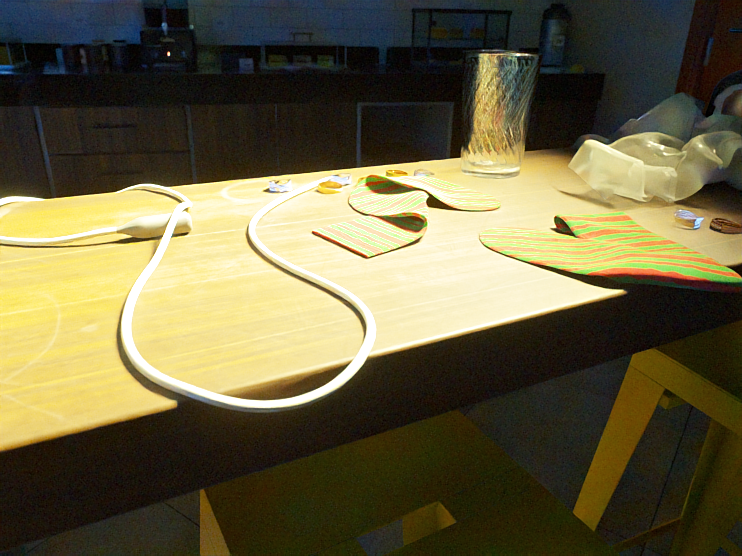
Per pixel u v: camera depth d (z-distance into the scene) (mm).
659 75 3048
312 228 447
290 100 2826
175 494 263
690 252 408
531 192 550
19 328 300
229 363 274
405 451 633
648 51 3080
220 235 429
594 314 350
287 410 273
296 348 288
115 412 240
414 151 3414
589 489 981
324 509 557
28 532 237
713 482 1167
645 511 1580
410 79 2912
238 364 274
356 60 3419
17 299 329
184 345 288
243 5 3197
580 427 1898
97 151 2756
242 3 3192
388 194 525
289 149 2949
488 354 321
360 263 387
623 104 3270
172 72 2709
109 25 3096
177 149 2831
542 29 3333
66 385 256
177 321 310
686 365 802
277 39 3303
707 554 1319
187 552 1431
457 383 319
